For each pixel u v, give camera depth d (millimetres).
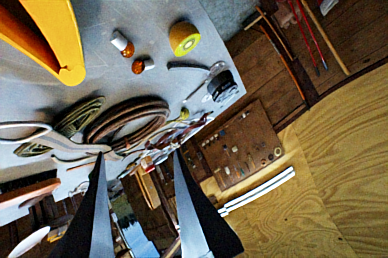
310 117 1615
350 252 1492
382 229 1370
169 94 417
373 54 1290
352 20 1335
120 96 289
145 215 2998
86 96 219
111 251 87
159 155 1191
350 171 1422
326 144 1525
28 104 154
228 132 2188
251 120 2013
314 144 1608
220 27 1712
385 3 1256
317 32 1465
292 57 1646
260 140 1972
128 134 481
